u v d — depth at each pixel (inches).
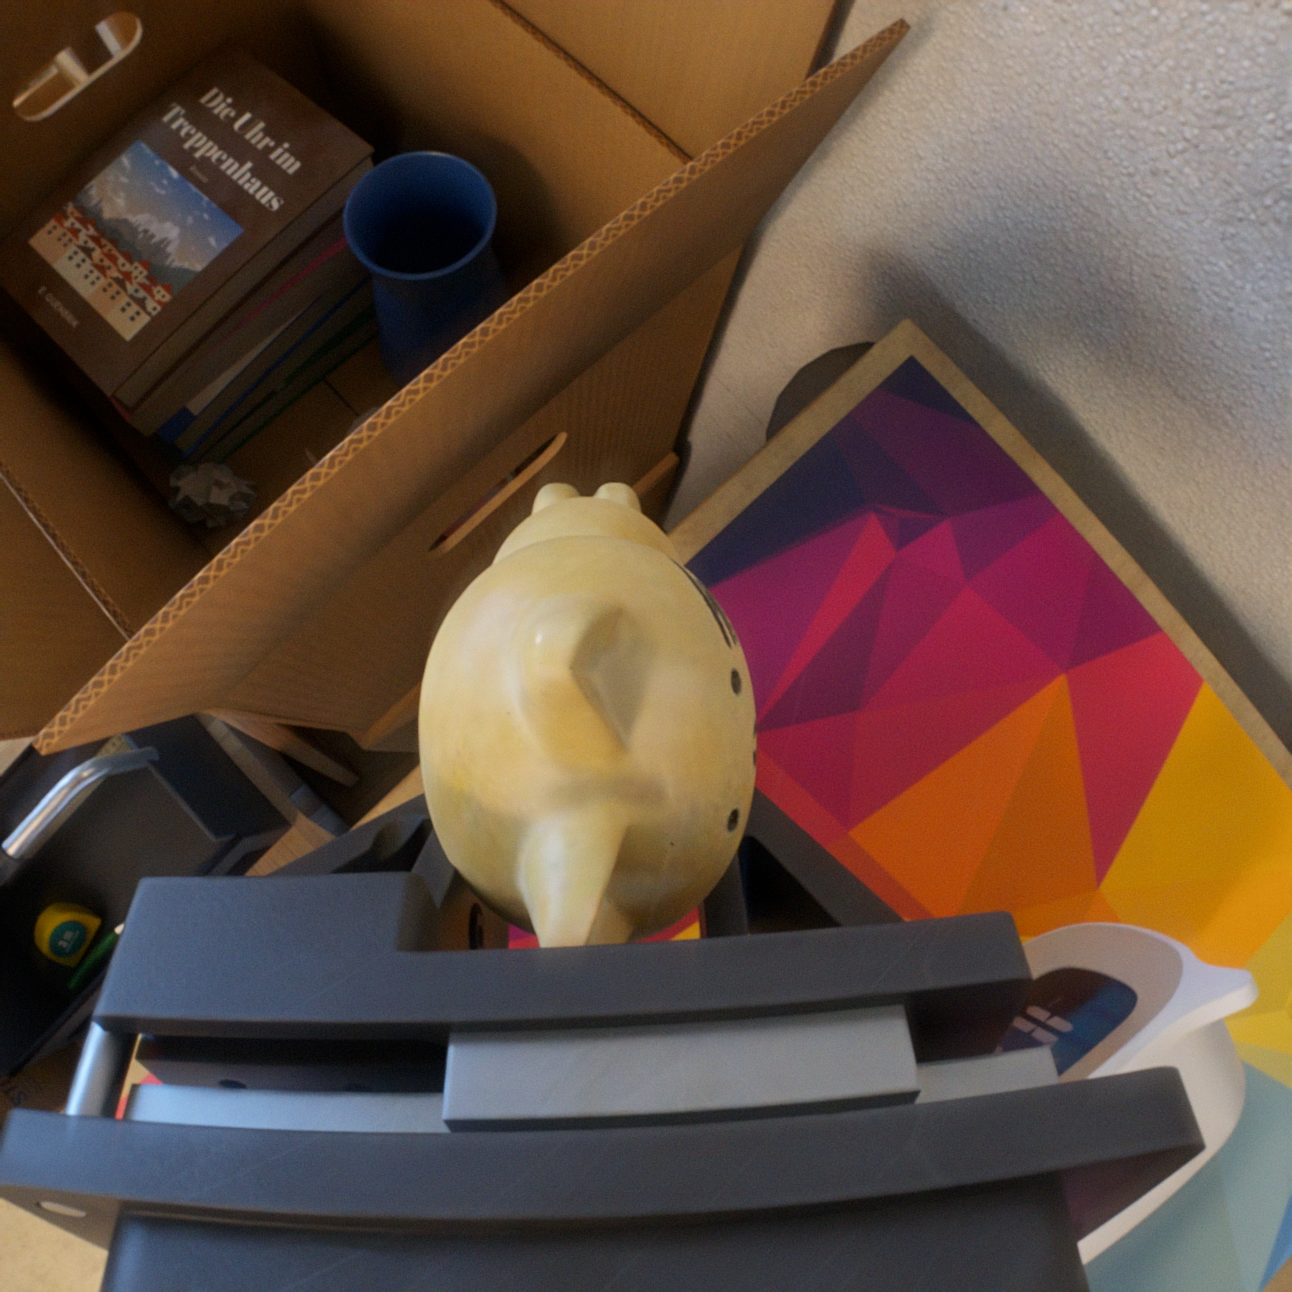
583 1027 2.98
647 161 15.67
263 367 23.64
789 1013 2.96
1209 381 10.97
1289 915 12.01
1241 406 10.81
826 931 3.10
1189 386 11.34
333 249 21.98
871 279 15.33
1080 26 8.51
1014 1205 2.46
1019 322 13.22
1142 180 9.49
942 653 11.96
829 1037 2.90
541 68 15.65
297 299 22.45
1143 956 9.35
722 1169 2.51
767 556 11.91
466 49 17.05
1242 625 13.94
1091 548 12.31
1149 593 12.36
